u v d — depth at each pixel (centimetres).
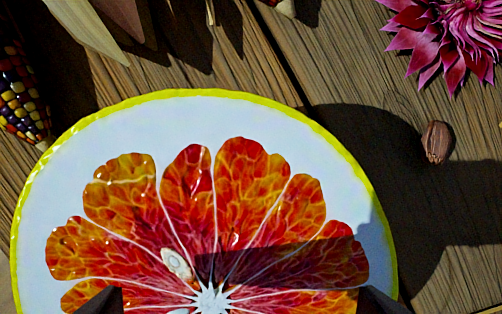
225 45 16.9
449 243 19.9
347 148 18.3
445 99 18.3
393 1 15.8
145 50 16.6
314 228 11.0
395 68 17.8
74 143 10.0
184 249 10.8
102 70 16.6
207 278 11.1
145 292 11.0
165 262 10.8
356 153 18.4
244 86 17.3
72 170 10.1
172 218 10.6
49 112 15.5
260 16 17.7
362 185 10.9
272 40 18.3
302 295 11.5
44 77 16.4
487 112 18.6
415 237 19.7
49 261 10.5
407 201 19.2
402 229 19.5
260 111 10.3
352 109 18.0
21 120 14.3
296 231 11.0
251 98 10.2
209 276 11.3
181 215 10.6
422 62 16.2
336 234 11.2
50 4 12.8
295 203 10.8
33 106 14.5
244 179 10.6
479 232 20.0
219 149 10.4
